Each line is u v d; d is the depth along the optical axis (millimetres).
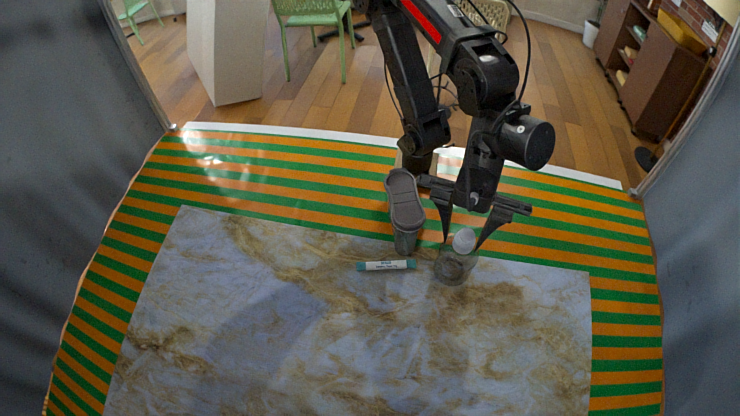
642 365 434
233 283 570
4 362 308
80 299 549
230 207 662
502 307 527
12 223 372
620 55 2072
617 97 2179
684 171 461
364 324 526
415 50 500
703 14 1060
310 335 518
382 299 547
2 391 279
